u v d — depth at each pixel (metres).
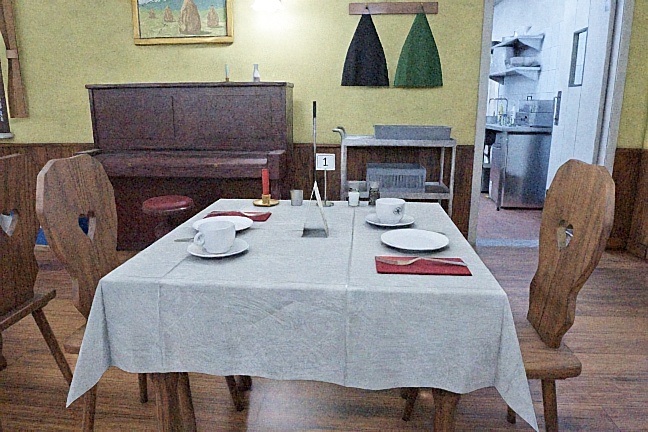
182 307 0.895
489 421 1.574
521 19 5.935
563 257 1.190
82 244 1.279
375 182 1.530
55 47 3.483
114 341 0.929
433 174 3.452
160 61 3.441
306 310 0.867
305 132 3.478
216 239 1.013
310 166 3.522
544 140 4.595
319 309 0.866
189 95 3.128
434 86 3.312
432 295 0.846
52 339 1.610
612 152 3.297
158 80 3.478
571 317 1.134
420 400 1.695
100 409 1.629
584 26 3.576
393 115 3.389
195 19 3.331
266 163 2.932
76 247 1.252
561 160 4.017
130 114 3.191
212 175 2.974
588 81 3.502
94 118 3.217
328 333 0.873
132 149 3.259
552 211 1.288
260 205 1.547
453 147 2.902
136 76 3.485
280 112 3.102
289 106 3.228
